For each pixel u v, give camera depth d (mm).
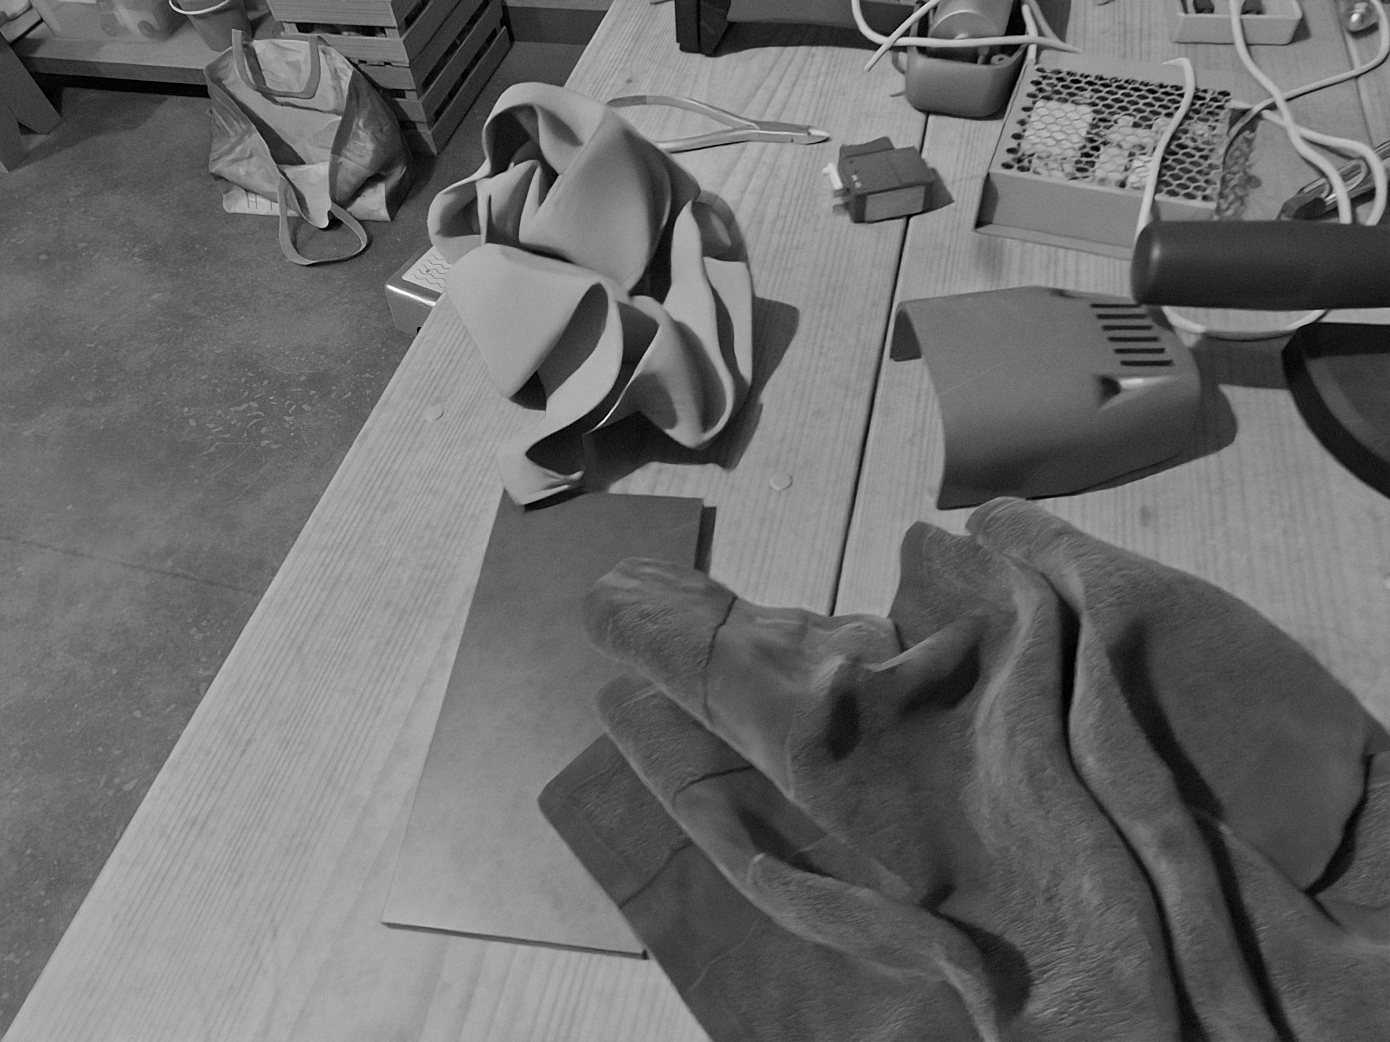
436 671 333
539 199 399
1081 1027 218
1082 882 243
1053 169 421
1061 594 297
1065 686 295
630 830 281
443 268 1717
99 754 1315
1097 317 349
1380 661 304
